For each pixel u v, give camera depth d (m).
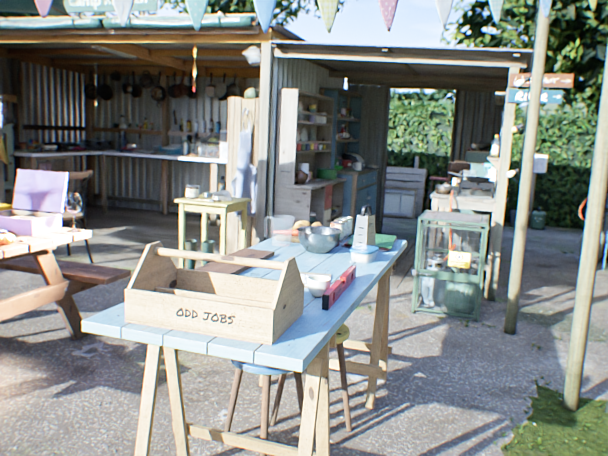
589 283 2.723
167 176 8.251
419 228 4.163
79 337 3.450
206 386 2.901
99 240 6.304
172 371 2.031
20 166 7.439
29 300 2.990
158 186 8.469
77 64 8.380
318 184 5.399
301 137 5.782
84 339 3.444
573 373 2.800
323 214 5.633
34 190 3.081
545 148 8.871
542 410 2.817
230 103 5.453
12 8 3.536
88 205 8.787
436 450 2.412
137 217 7.952
